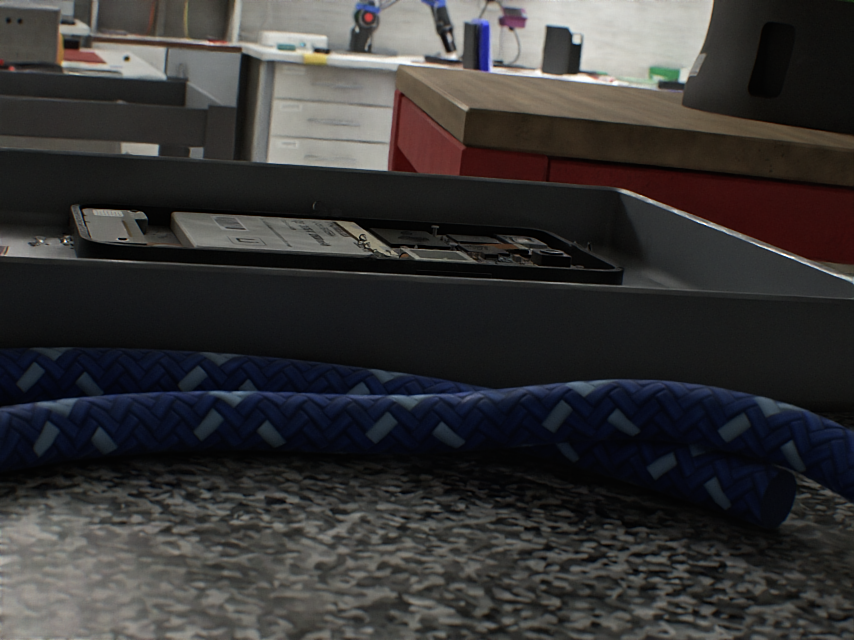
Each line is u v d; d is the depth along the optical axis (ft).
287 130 16.819
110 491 0.779
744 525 0.830
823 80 2.515
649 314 1.040
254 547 0.725
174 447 0.842
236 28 17.595
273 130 16.778
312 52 17.018
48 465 0.808
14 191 1.461
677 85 17.440
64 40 10.820
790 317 1.069
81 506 0.752
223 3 18.120
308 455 0.878
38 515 0.733
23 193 1.464
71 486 0.780
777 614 0.704
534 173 2.121
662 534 0.803
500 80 2.950
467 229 1.549
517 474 0.883
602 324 1.032
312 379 0.939
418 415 0.871
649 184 2.146
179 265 0.951
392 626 0.650
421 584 0.701
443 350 1.006
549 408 0.861
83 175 1.476
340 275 0.979
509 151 2.116
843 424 1.071
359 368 0.949
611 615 0.686
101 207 1.448
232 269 0.960
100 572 0.672
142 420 0.825
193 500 0.781
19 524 0.718
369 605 0.671
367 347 0.992
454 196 1.580
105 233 1.303
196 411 0.843
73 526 0.724
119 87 6.449
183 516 0.756
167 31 18.015
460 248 1.459
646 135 2.126
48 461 0.796
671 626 0.679
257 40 18.347
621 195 1.614
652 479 0.858
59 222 1.474
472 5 18.951
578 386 0.864
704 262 1.425
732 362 1.064
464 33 16.442
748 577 0.750
